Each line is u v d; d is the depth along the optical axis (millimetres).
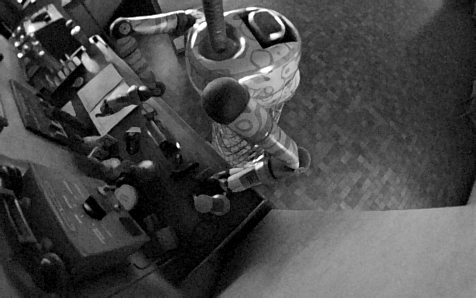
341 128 1736
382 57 1920
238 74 529
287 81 631
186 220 728
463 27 2122
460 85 1843
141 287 518
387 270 182
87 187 480
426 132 1707
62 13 1330
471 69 1910
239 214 729
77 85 871
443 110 1762
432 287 115
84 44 849
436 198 1548
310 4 2110
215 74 532
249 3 2119
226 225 721
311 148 1701
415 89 1824
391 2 2165
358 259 246
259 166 478
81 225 347
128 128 817
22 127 557
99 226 400
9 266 225
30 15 1009
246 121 332
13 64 756
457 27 2110
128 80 874
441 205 1529
